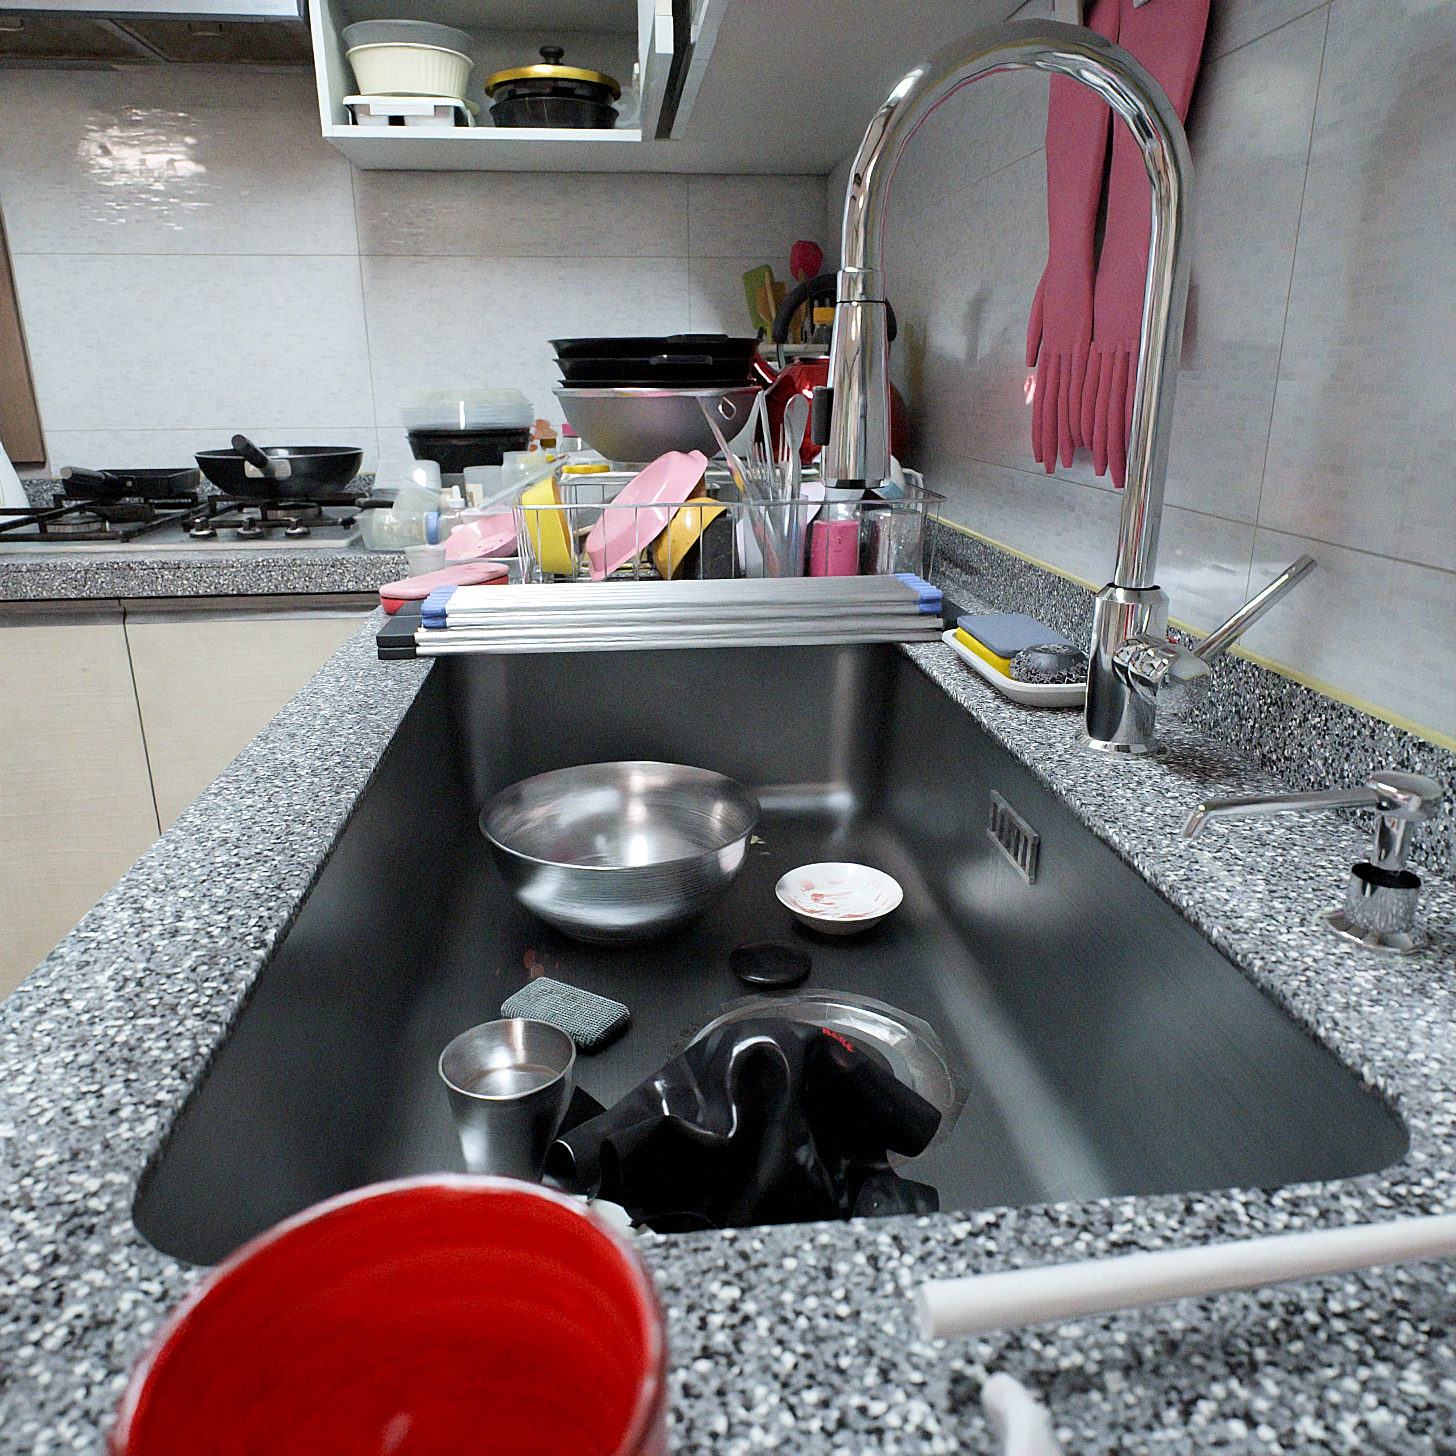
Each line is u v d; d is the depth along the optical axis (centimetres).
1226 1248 29.5
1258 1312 30.5
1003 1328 28.1
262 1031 49.8
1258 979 48.5
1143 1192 59.1
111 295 196.3
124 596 155.3
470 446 179.0
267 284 198.3
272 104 189.9
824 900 98.2
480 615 103.6
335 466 181.2
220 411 203.9
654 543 120.4
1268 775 70.7
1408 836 48.6
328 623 161.2
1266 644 71.9
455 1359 22.2
